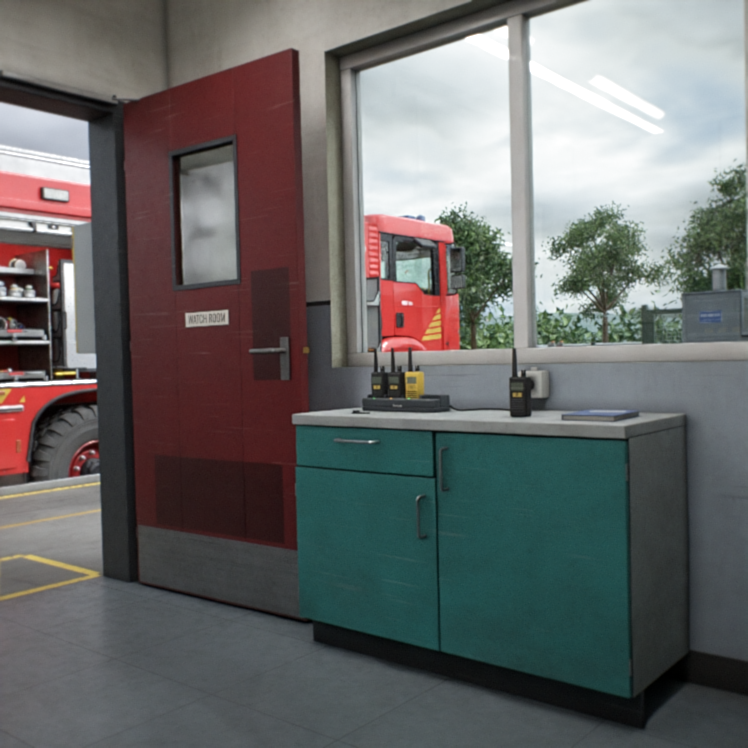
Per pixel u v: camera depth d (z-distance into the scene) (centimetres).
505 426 232.7
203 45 377.5
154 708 239.5
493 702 237.7
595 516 217.3
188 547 350.9
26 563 419.3
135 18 381.3
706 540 243.5
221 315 333.5
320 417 277.4
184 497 351.5
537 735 216.5
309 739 217.5
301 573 286.5
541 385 270.2
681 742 210.6
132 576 378.4
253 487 326.1
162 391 357.8
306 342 311.7
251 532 327.7
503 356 294.7
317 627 292.2
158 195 354.7
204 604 340.8
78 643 297.0
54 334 718.3
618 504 213.2
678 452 239.7
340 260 338.4
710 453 241.9
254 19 355.9
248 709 237.2
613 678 215.7
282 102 309.5
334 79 336.0
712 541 242.4
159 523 362.2
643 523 219.7
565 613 223.7
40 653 287.7
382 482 262.3
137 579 380.5
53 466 691.8
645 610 220.5
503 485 234.5
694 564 245.9
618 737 214.2
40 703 245.1
